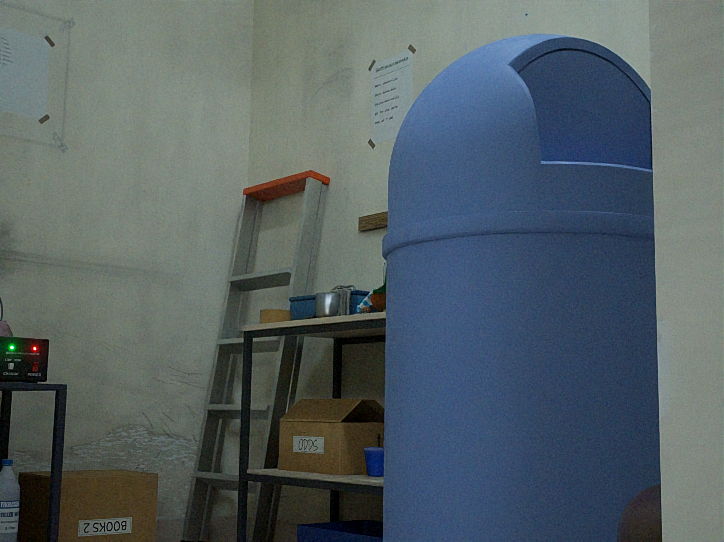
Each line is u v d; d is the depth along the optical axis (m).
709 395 0.146
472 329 1.297
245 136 3.996
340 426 2.892
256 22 4.059
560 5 2.850
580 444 1.244
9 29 3.391
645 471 1.261
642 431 1.267
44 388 2.866
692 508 0.146
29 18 3.443
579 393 1.253
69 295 3.440
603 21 2.728
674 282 0.152
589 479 1.238
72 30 3.545
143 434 3.573
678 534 0.147
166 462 3.622
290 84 3.829
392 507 1.385
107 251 3.550
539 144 1.305
